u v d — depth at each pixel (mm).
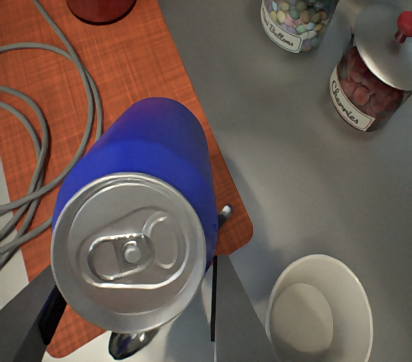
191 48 359
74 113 301
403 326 301
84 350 238
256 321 121
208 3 388
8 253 244
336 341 271
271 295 231
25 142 280
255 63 371
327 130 360
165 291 123
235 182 315
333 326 283
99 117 300
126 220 113
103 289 116
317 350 273
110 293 117
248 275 287
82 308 113
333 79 354
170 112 175
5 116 284
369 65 290
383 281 312
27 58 309
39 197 265
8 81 296
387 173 358
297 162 338
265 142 338
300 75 379
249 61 370
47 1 337
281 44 367
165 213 117
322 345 275
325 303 289
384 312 302
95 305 118
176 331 258
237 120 340
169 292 123
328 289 281
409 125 390
